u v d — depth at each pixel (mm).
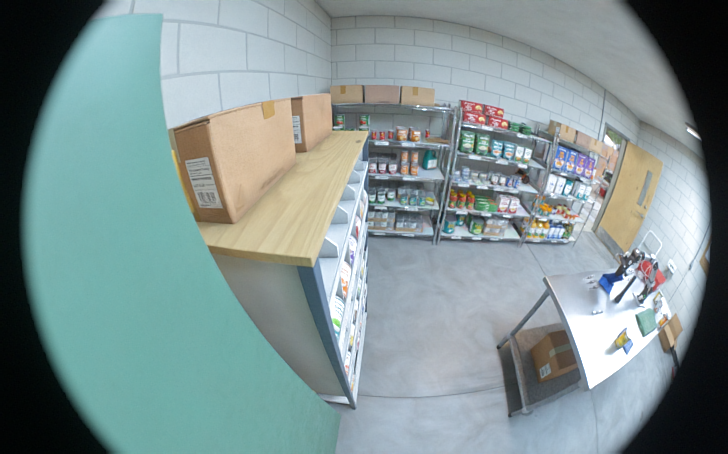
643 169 1242
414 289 2025
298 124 593
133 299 85
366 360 1442
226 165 281
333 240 515
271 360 297
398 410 1096
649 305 484
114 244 73
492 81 1780
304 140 622
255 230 306
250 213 347
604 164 4990
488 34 1449
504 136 2124
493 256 2363
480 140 1841
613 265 1911
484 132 2148
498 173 2097
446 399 1128
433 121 2173
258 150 365
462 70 1780
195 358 138
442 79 1882
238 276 342
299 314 386
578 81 1398
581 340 583
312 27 1214
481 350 1425
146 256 103
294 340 470
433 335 1601
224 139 264
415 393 1198
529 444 614
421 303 1884
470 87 1878
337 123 2015
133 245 91
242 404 191
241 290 368
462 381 1229
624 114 1286
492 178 2059
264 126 370
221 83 574
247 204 354
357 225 810
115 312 65
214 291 185
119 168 73
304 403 426
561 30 683
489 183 2123
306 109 585
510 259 2300
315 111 657
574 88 1482
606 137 9435
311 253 267
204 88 499
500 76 1721
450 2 994
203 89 497
